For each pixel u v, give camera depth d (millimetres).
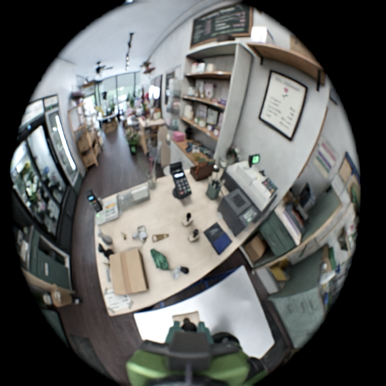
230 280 372
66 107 803
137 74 3998
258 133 689
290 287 598
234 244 502
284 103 368
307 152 347
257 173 690
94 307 587
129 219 526
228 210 528
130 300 291
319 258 378
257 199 536
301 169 430
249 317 248
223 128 801
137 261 360
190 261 438
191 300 319
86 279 777
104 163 2309
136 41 881
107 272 334
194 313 139
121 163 2342
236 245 498
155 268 401
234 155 900
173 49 1041
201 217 588
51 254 476
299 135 368
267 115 542
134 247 442
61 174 1004
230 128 836
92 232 1221
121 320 625
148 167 2308
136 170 2209
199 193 698
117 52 1064
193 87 1033
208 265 432
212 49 472
